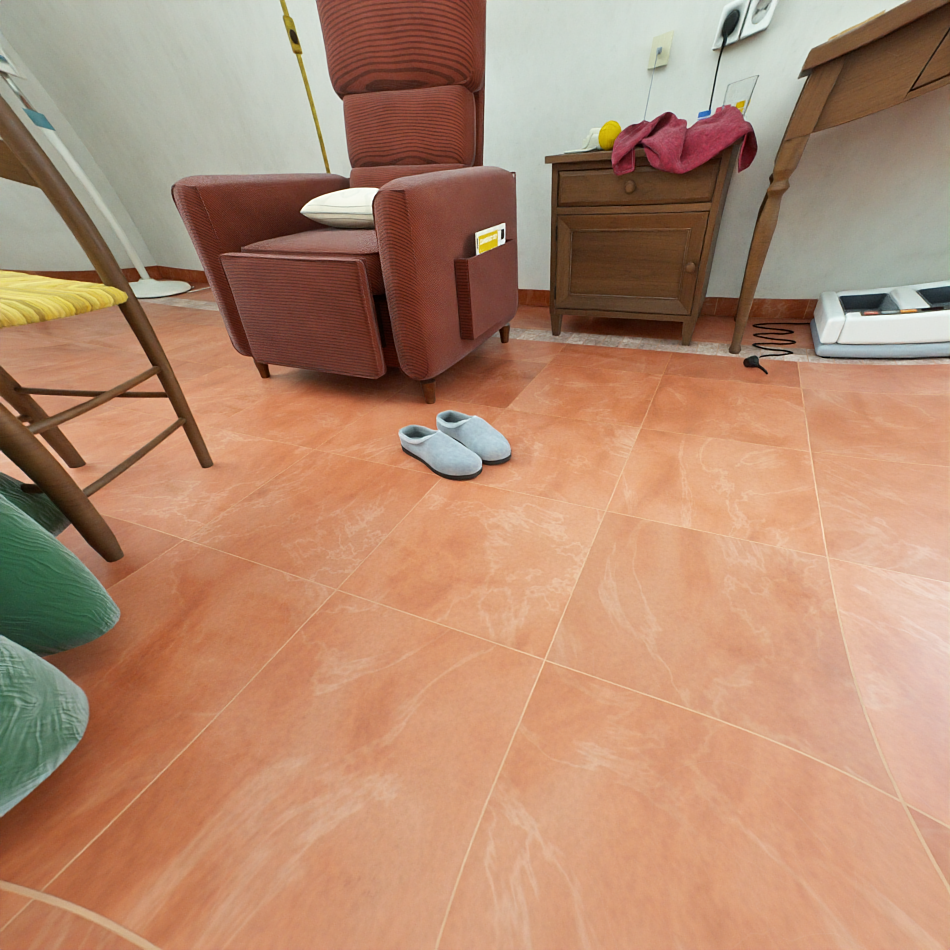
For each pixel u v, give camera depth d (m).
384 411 1.524
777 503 1.039
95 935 0.563
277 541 1.021
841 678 0.708
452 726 0.671
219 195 1.489
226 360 1.998
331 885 0.545
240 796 0.619
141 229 3.316
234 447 1.375
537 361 1.816
